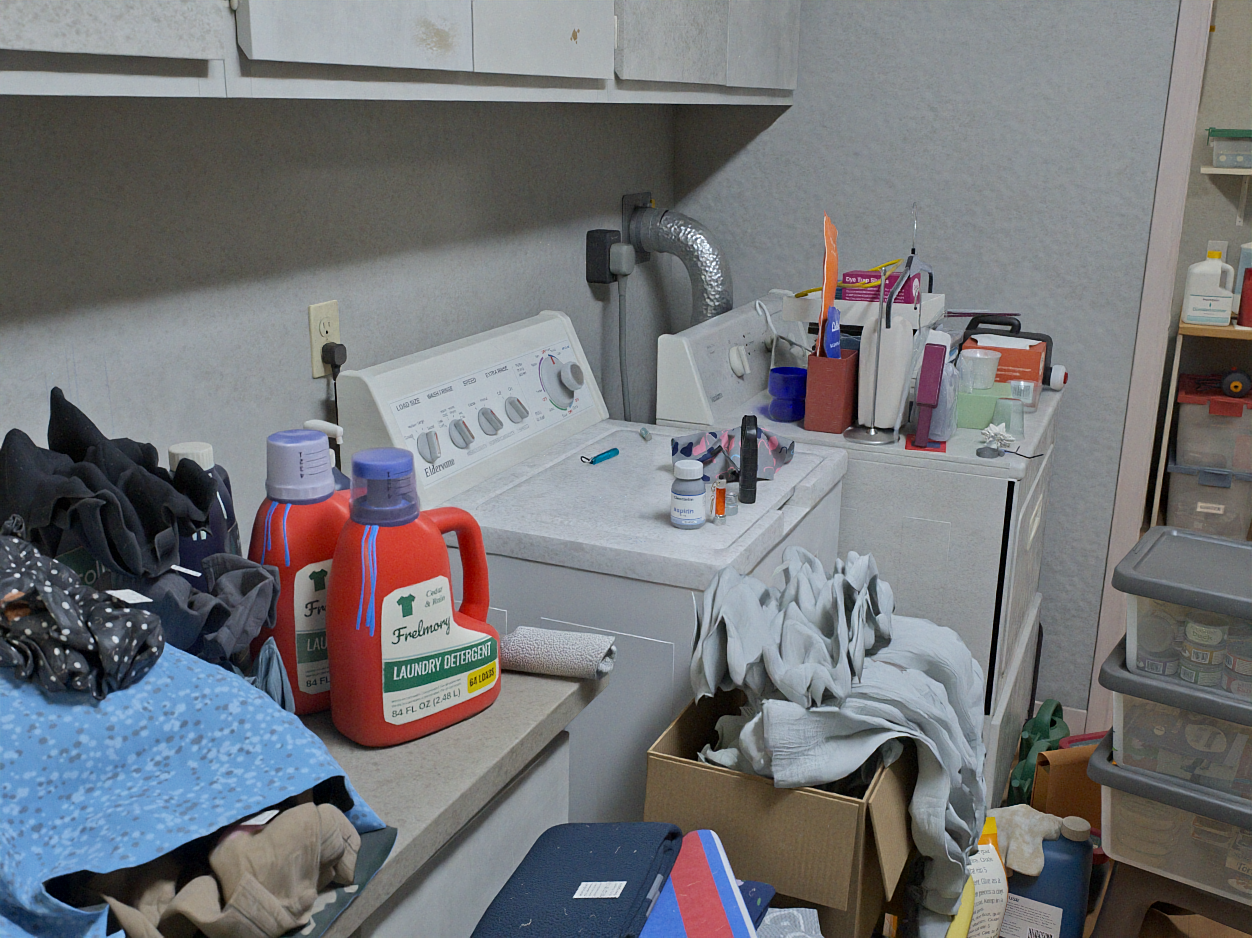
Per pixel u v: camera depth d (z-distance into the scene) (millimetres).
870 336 2400
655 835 1302
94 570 1236
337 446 2023
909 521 2349
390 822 1126
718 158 3130
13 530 1024
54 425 1225
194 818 948
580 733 1914
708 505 1990
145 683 1013
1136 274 2810
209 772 997
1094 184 2797
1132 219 2784
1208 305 4410
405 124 2082
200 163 1664
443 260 2242
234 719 1026
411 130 2100
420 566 1225
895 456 2328
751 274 3174
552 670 1402
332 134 1910
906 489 2336
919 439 2315
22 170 1413
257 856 946
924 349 2303
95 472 1132
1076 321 2888
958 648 1668
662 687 1832
